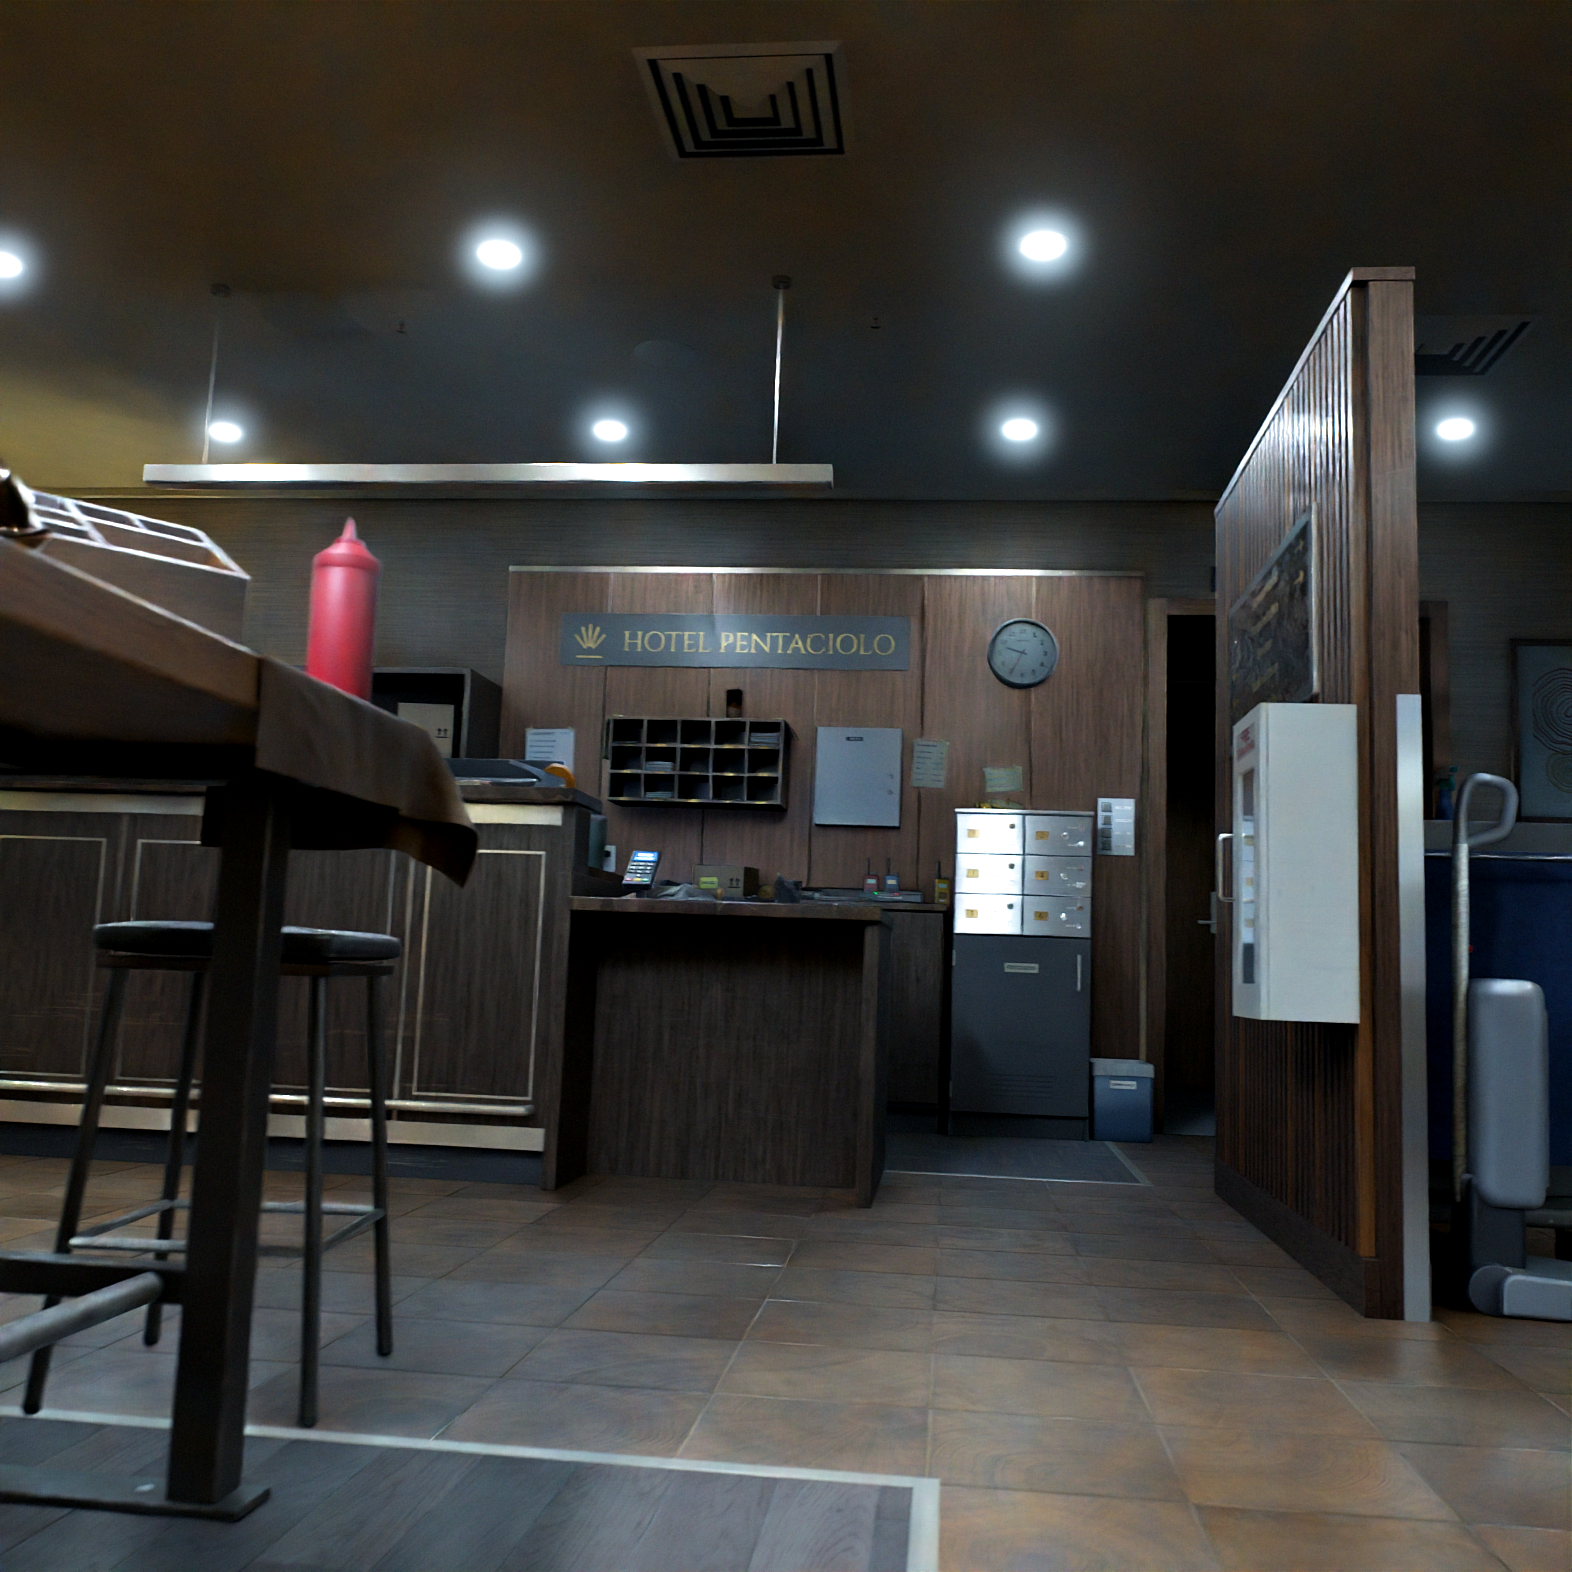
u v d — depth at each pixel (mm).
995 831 5890
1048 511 6518
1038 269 4488
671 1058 4391
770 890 6284
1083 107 3641
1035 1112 5757
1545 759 6143
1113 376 5264
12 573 1092
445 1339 2433
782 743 6222
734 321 4934
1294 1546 1672
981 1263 3249
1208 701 8911
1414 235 4195
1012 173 3955
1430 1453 2027
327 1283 2807
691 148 3873
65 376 5635
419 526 6830
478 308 4908
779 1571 1551
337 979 4208
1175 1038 8674
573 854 4145
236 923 1721
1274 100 3580
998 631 6408
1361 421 3096
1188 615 6395
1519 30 3281
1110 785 6316
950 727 6423
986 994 5835
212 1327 1664
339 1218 3491
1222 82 3517
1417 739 2972
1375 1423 2159
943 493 6550
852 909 4000
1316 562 3345
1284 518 3742
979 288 4628
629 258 4519
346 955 2101
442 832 1994
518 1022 4136
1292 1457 1989
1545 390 5234
